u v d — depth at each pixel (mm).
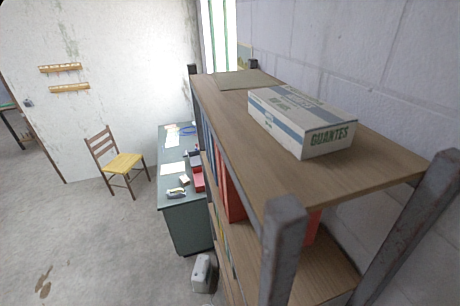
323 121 363
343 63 526
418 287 442
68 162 2842
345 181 323
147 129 2969
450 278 377
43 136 2579
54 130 2586
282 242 230
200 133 1097
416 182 372
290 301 540
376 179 325
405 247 399
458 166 294
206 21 2196
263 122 476
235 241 690
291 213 223
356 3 457
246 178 335
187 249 1943
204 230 1881
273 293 297
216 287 1793
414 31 360
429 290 420
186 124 2747
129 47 2401
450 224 363
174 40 2513
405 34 375
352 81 512
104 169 2491
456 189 324
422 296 437
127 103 2706
